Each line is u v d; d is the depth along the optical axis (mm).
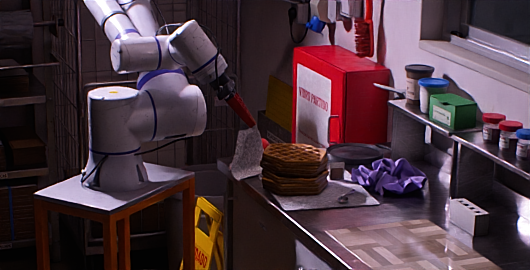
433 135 3732
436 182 3564
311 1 4313
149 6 3881
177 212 4683
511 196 3320
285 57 4789
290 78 4765
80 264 5317
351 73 3905
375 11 4004
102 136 3587
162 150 5324
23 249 5474
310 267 3173
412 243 3070
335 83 3960
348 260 2956
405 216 3271
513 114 3292
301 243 3213
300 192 3405
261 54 5031
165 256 5431
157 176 3777
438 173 3649
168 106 3640
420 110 3560
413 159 3759
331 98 4003
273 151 3436
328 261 3026
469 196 3388
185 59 3468
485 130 3232
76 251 5466
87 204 3510
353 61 4049
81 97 4851
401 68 3879
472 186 3381
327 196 3407
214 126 5710
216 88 3509
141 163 3677
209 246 4170
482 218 3121
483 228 3134
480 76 3431
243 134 3564
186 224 3868
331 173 3542
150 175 3785
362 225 3196
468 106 3358
